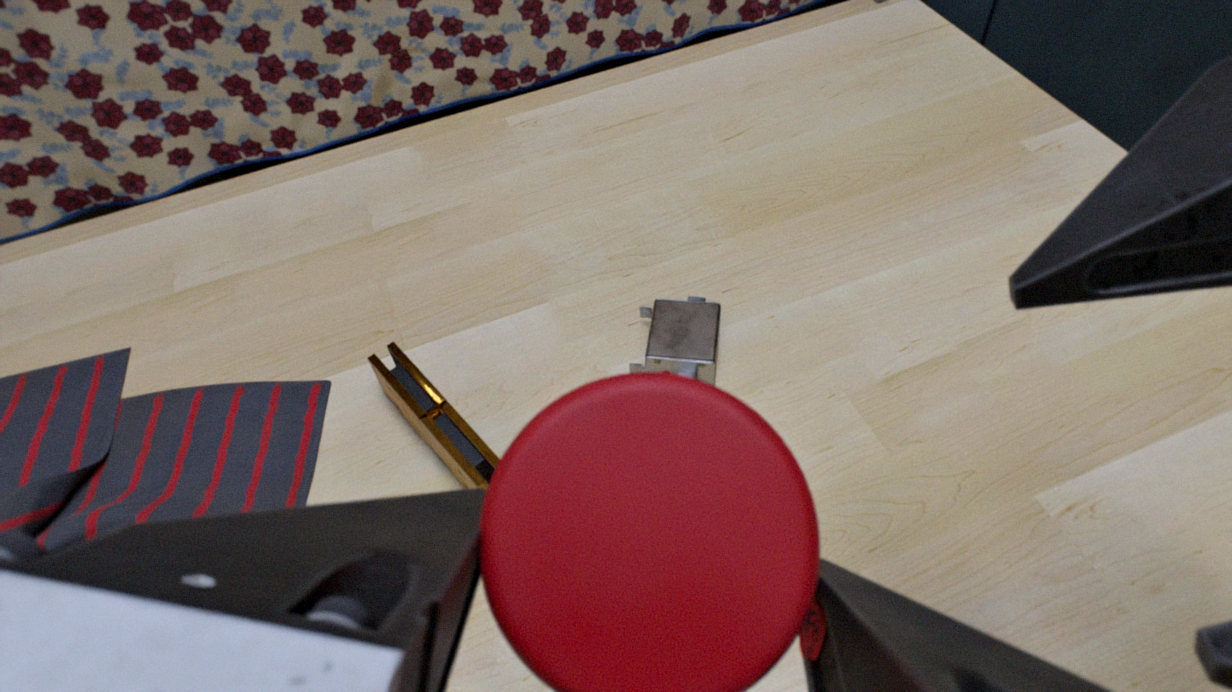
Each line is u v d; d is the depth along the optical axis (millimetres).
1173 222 133
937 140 647
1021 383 492
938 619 101
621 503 97
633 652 95
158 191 672
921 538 433
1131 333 510
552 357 533
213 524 80
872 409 488
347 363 543
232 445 506
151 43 599
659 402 98
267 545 77
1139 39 1118
